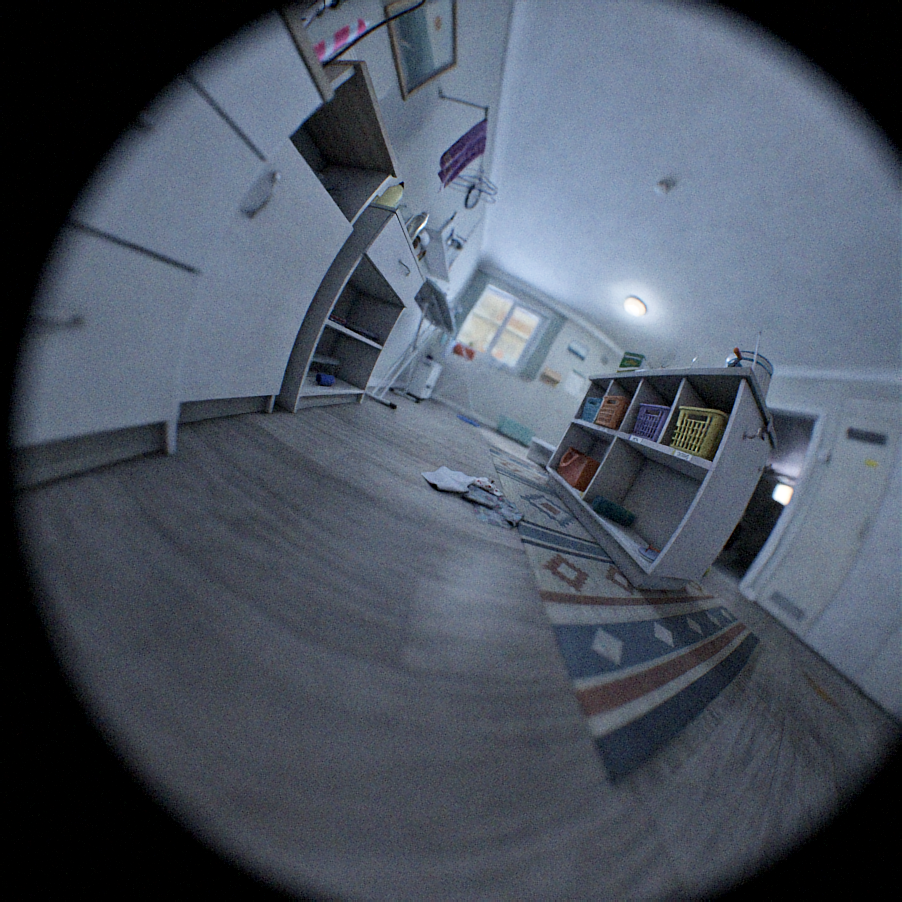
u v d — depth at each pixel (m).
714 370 0.565
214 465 0.207
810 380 0.910
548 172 0.970
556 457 1.666
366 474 0.559
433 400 3.247
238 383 0.302
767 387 0.526
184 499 0.123
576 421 1.539
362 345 1.056
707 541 0.608
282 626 0.129
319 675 0.111
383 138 0.192
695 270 1.188
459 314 3.132
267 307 0.290
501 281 3.076
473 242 2.037
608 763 0.096
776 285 0.682
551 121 0.509
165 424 0.116
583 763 0.100
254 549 0.176
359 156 0.240
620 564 0.747
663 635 0.396
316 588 0.205
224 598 0.099
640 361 1.180
